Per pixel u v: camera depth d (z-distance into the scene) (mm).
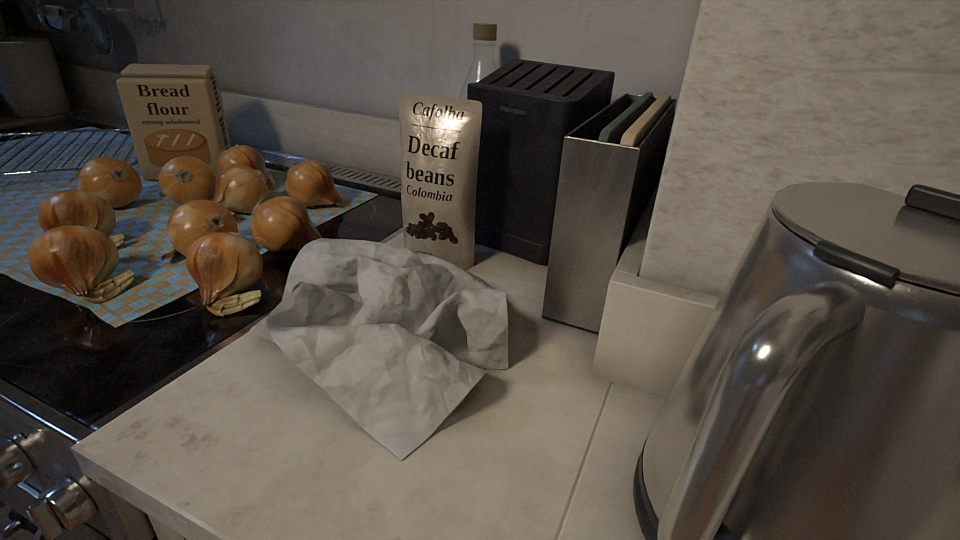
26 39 1121
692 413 271
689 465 201
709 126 342
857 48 292
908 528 207
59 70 1131
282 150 978
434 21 759
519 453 366
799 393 214
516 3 699
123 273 531
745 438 182
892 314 187
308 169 713
